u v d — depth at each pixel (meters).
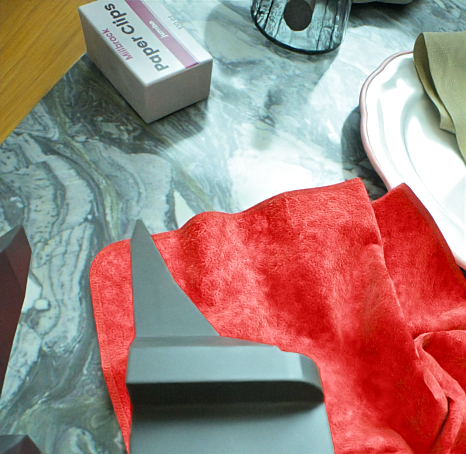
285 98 0.259
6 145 0.213
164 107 0.228
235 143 0.244
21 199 0.211
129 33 0.206
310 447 0.059
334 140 0.261
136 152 0.230
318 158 0.256
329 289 0.222
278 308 0.229
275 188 0.245
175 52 0.210
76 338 0.207
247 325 0.215
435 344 0.233
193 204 0.232
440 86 0.266
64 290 0.209
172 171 0.232
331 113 0.265
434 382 0.203
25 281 0.113
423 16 0.309
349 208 0.226
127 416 0.204
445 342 0.230
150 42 0.208
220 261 0.219
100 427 0.203
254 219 0.232
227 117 0.247
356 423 0.218
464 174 0.273
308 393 0.061
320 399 0.063
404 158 0.252
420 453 0.214
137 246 0.102
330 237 0.220
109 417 0.205
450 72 0.267
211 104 0.246
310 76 0.268
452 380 0.236
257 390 0.059
